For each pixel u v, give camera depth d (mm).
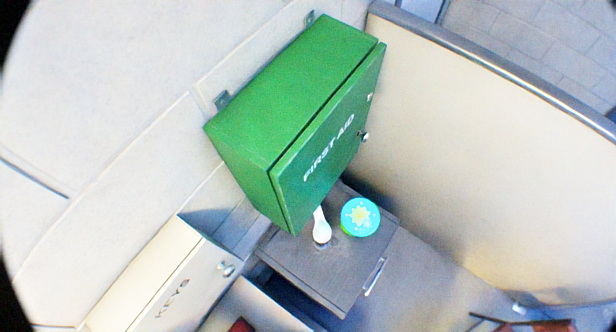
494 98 733
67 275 352
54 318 357
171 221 505
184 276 491
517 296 1572
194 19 330
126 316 432
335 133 567
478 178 1017
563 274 1125
